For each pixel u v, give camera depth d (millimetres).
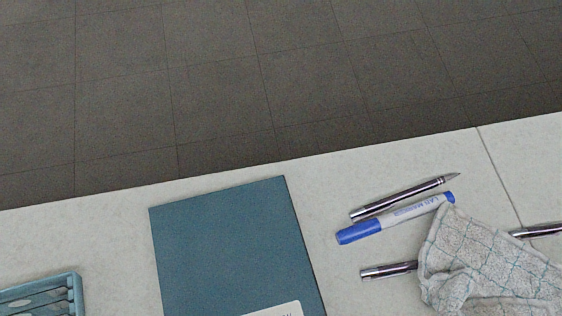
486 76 1738
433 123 1644
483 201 527
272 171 545
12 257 499
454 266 482
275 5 1912
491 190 533
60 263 496
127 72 1754
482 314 454
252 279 473
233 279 473
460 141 563
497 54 1786
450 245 488
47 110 1676
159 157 1585
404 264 484
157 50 1803
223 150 1597
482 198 528
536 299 468
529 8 1896
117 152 1595
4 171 1563
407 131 1629
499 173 544
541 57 1778
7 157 1588
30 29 1855
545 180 539
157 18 1880
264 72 1752
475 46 1805
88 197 531
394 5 1908
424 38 1826
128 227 514
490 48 1800
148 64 1772
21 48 1809
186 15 1888
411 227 513
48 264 495
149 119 1657
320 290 481
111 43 1820
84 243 506
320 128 1636
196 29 1853
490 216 518
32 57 1789
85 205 527
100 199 530
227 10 1900
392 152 556
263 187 520
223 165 1570
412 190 523
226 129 1636
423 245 481
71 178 1550
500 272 484
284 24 1863
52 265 495
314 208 524
